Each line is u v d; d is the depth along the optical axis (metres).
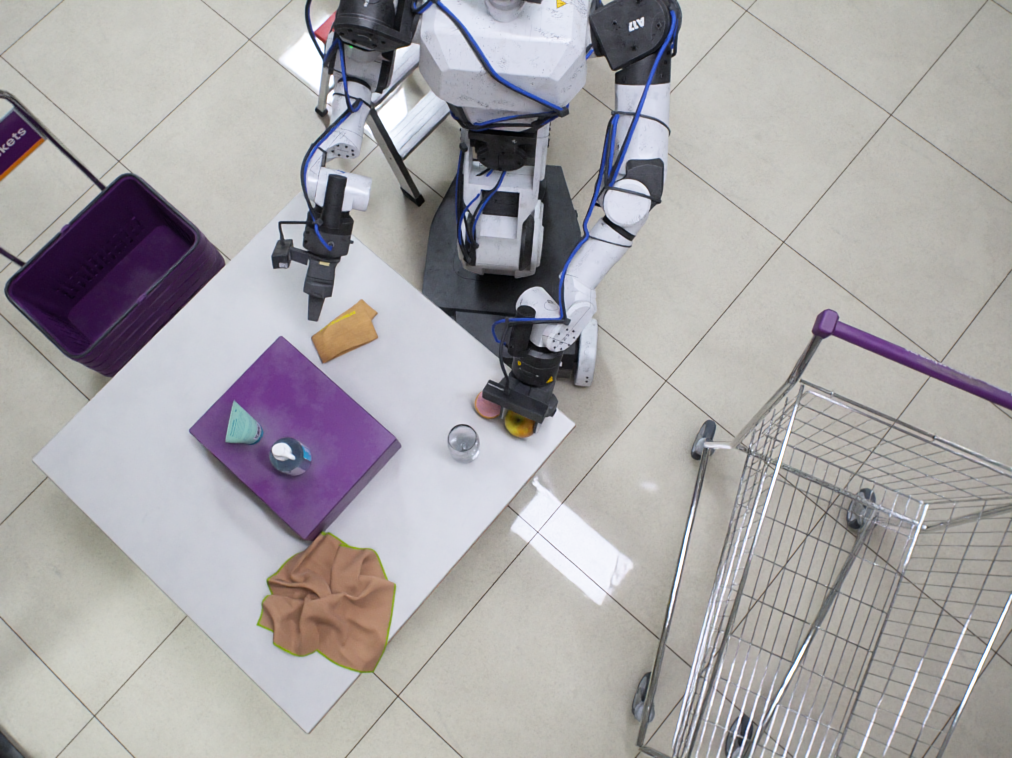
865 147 2.756
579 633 2.394
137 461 1.732
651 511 2.476
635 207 1.394
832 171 2.736
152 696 2.355
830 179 2.729
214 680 2.365
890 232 2.685
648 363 2.583
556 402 1.637
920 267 2.656
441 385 1.769
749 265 2.658
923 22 2.869
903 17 2.873
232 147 2.759
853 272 2.652
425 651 2.383
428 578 1.675
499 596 2.419
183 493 1.716
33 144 1.904
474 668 2.372
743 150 2.754
